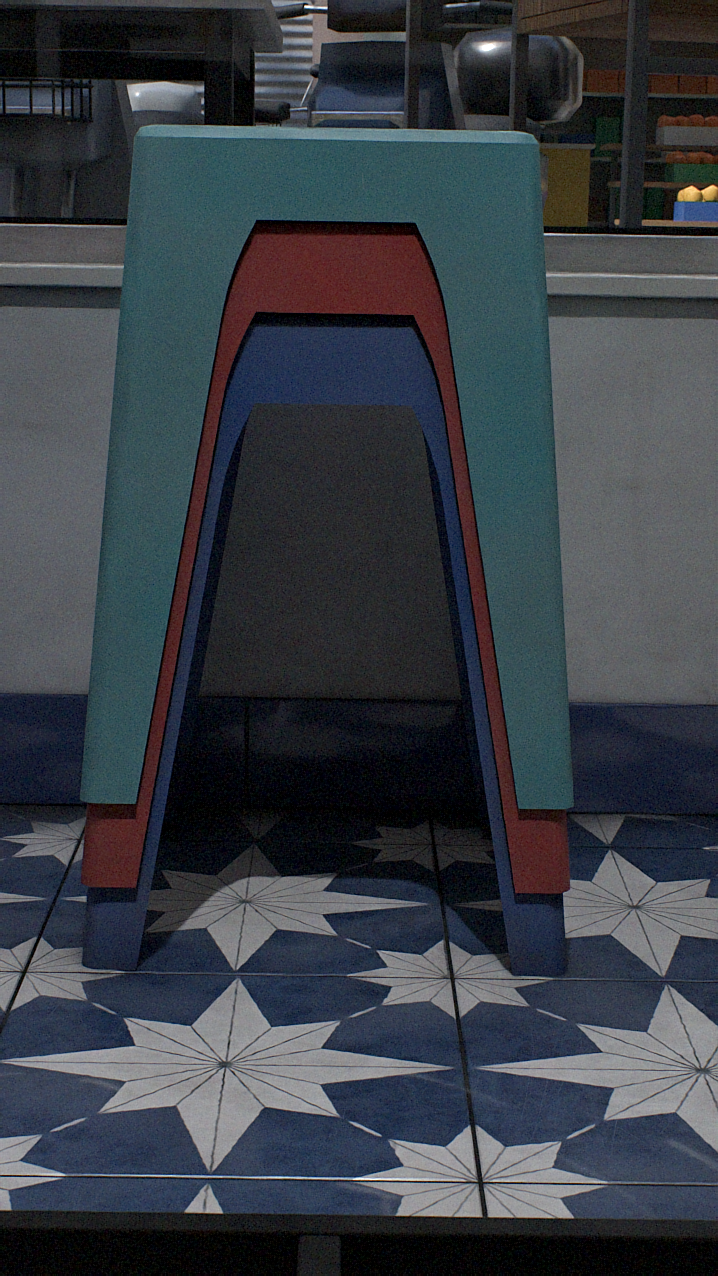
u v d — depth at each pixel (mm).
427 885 1591
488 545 1360
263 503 1735
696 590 1752
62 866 1620
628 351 1709
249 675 1766
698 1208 1082
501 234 1334
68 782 1777
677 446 1726
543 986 1388
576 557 1746
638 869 1639
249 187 1328
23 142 4879
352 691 1769
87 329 1703
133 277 1335
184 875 1604
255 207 1329
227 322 1344
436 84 4892
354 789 1780
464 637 1377
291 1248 746
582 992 1378
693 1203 1087
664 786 1781
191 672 1700
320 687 1769
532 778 1380
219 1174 1110
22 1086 1216
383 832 1724
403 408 1718
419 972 1409
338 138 1325
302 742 1771
